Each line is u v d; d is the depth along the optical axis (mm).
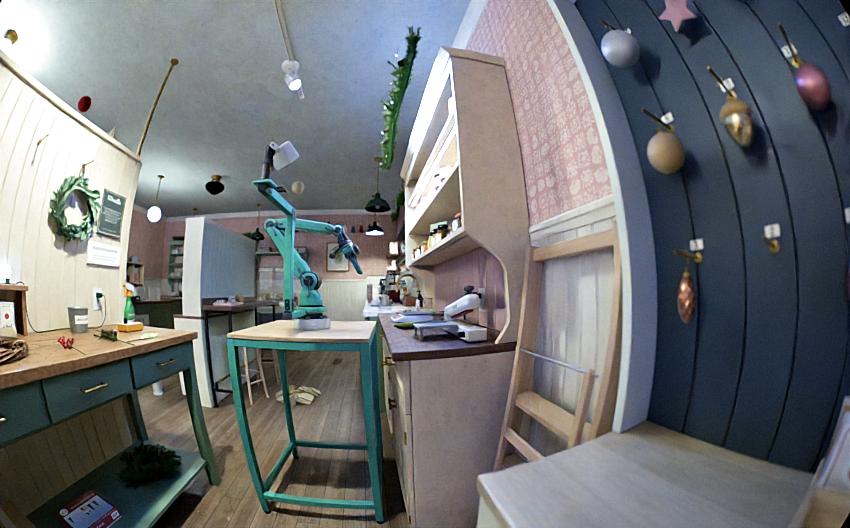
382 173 3786
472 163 937
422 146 1682
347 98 2084
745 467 133
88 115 1093
